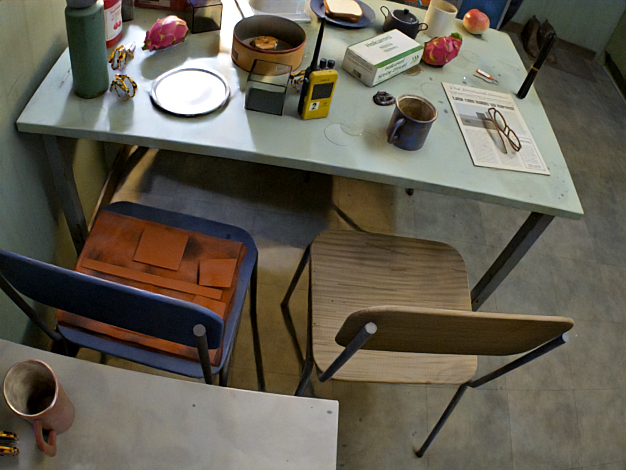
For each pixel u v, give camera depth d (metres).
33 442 0.548
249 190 1.854
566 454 1.394
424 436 1.389
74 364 0.631
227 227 1.181
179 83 1.017
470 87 1.212
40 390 0.569
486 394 1.504
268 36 1.180
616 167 2.440
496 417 1.456
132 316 0.718
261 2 1.217
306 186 1.914
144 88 1.002
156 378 0.647
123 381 0.633
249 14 1.230
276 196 1.859
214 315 0.645
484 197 0.994
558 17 3.032
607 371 1.619
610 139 2.608
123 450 0.574
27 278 0.680
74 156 1.311
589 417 1.490
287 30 1.156
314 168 0.962
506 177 1.027
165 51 1.094
